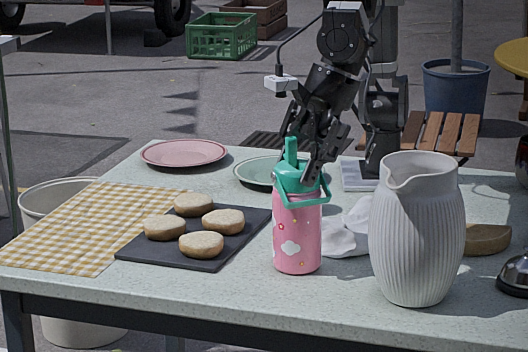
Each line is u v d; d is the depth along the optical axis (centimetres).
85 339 308.8
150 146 219.9
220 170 210.1
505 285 155.6
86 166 457.0
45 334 315.6
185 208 184.8
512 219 181.4
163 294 161.1
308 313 153.3
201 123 506.0
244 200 194.8
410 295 150.9
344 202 191.8
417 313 151.6
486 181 198.7
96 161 462.3
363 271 165.1
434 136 323.1
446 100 466.6
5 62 642.4
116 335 312.9
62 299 172.4
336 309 154.0
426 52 620.0
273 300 157.6
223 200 195.3
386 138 195.9
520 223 179.6
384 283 152.6
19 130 510.6
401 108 192.7
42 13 780.3
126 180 207.4
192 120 511.2
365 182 197.5
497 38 650.4
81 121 518.8
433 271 148.0
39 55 654.0
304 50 633.4
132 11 767.8
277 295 159.0
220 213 180.4
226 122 505.7
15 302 175.5
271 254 172.5
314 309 154.3
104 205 195.6
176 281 165.0
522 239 173.5
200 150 219.3
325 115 156.6
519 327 146.1
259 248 174.9
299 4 766.1
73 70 613.7
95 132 501.2
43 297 173.7
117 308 168.9
